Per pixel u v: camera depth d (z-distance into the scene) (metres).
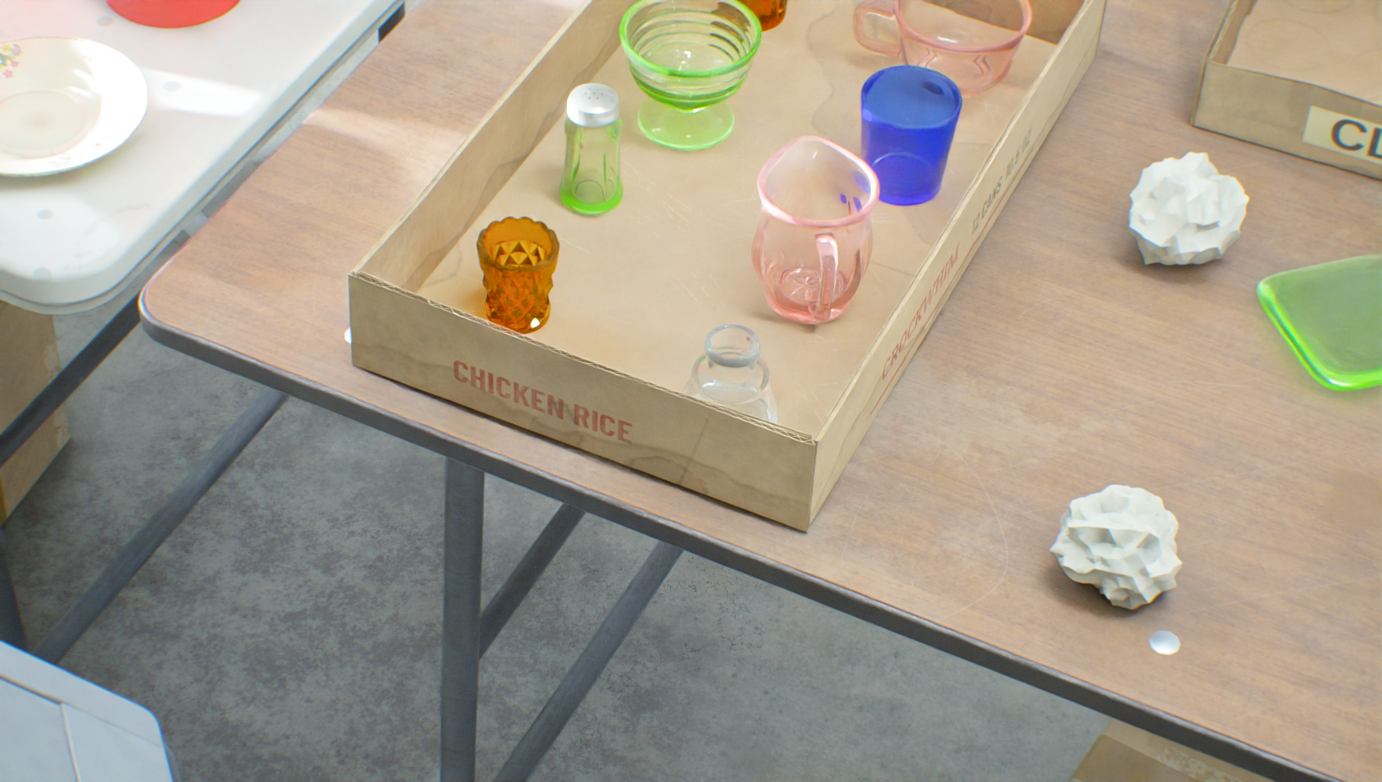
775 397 1.658
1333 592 1.569
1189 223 1.719
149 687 2.431
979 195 1.715
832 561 1.570
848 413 1.583
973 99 1.874
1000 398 1.671
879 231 1.771
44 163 1.769
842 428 1.581
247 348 1.675
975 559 1.576
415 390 1.655
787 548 1.576
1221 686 1.516
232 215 1.762
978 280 1.748
